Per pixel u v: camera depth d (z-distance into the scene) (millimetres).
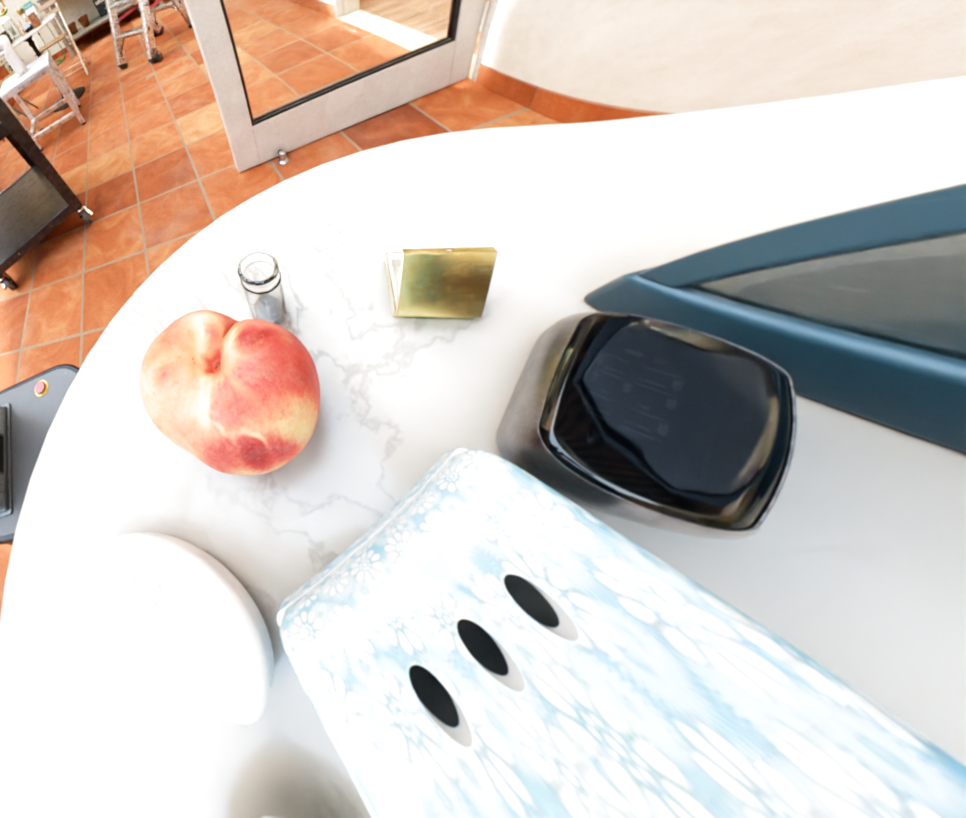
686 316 102
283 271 235
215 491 170
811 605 83
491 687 68
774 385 83
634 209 137
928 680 79
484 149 201
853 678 79
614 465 83
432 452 130
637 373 90
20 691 140
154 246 1317
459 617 74
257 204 286
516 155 184
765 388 83
